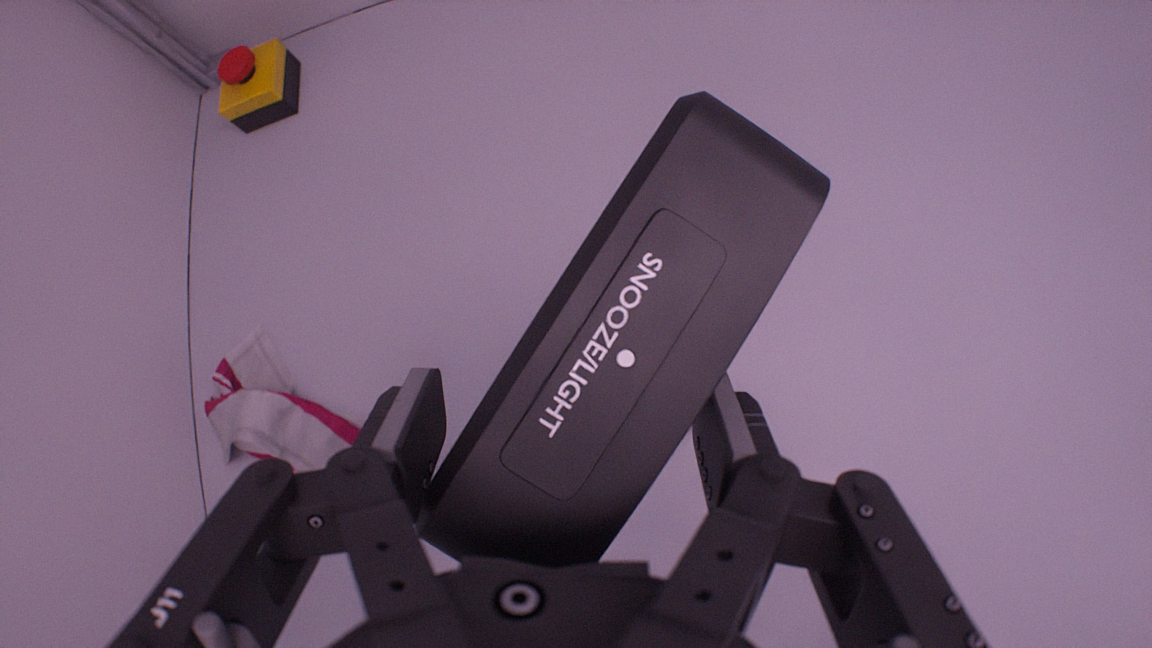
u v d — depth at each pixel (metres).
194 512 0.476
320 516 0.110
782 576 0.421
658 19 0.503
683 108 0.135
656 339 0.132
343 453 0.117
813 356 0.443
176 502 0.454
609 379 0.132
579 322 0.133
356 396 0.487
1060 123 0.437
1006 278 0.426
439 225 0.499
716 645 0.069
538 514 0.134
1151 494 0.380
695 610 0.077
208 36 0.515
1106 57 0.439
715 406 0.135
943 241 0.440
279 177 0.532
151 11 0.448
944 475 0.413
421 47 0.532
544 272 0.481
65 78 0.380
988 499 0.403
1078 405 0.400
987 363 0.420
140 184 0.465
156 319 0.475
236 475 0.492
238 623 0.087
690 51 0.494
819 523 0.106
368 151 0.521
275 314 0.509
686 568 0.084
